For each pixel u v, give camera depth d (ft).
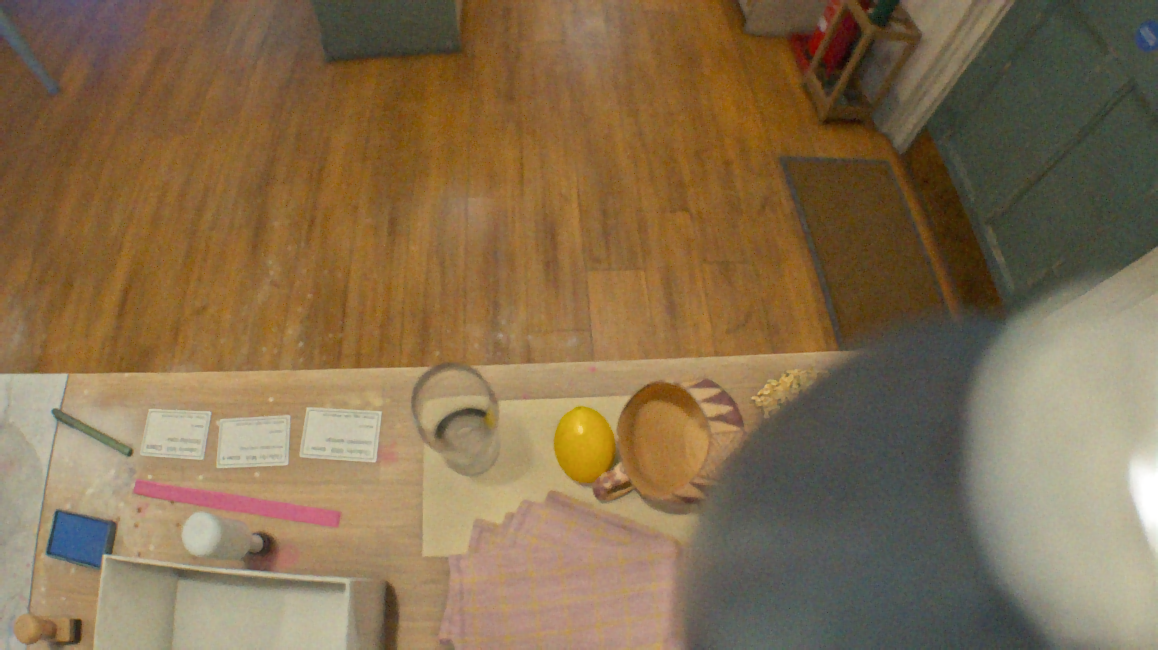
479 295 5.458
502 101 6.529
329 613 1.656
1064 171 4.113
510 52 6.907
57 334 5.073
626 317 5.428
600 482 1.740
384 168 6.054
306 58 6.796
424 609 1.690
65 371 4.914
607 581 1.668
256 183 5.928
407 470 1.872
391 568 1.737
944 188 5.768
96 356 5.002
